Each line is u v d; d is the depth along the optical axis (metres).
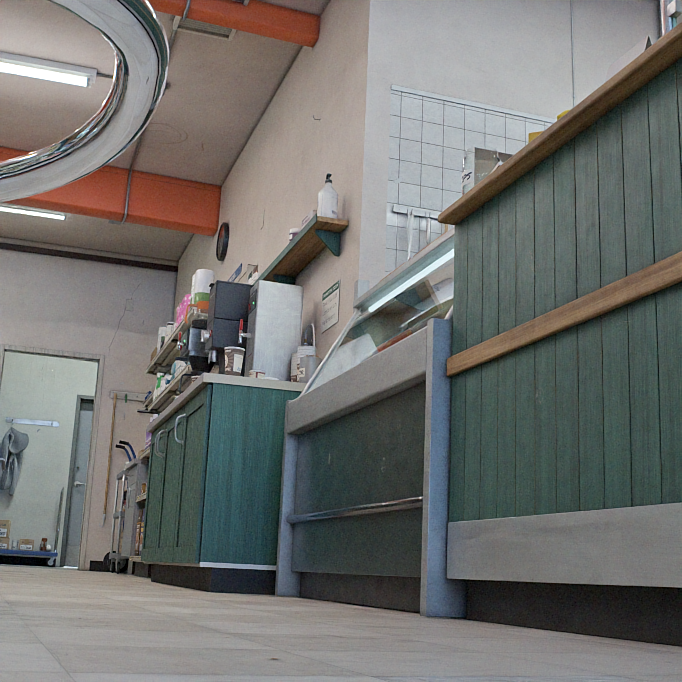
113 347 9.627
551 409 2.065
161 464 5.199
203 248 8.528
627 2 5.088
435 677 1.009
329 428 3.552
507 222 2.367
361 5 4.701
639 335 1.792
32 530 11.404
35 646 1.133
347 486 3.283
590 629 1.913
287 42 5.766
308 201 5.229
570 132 2.087
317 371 4.041
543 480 2.061
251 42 5.782
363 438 3.185
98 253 9.778
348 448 3.320
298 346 4.486
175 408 4.842
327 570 3.382
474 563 2.315
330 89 5.068
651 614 1.736
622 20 5.049
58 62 6.094
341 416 3.432
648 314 1.772
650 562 1.675
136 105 0.334
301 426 3.734
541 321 2.118
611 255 1.912
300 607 2.777
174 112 6.727
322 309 4.707
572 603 1.987
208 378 4.107
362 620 2.174
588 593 1.936
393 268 4.309
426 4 4.669
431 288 3.844
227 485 4.040
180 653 1.149
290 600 3.375
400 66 4.546
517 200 2.329
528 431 2.148
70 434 11.779
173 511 4.673
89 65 6.125
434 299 3.896
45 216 8.626
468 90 4.640
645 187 1.827
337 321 4.453
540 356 2.137
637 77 1.844
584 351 1.967
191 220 7.847
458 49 4.672
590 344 1.948
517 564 2.118
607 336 1.893
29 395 11.721
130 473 8.013
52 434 11.711
